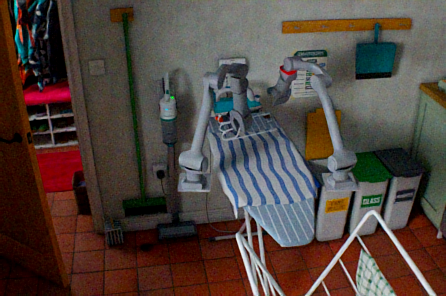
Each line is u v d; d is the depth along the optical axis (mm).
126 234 3170
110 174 2987
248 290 2717
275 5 2646
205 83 2032
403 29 2819
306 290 2700
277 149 2356
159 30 2609
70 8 2450
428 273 2760
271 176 2150
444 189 2898
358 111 3065
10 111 2202
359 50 2778
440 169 2942
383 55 2822
